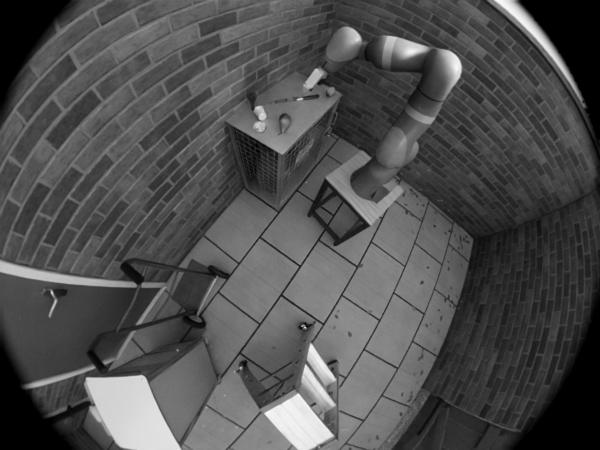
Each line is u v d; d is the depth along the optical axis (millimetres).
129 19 265
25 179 242
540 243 945
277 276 1593
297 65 1197
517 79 565
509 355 765
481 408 671
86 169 464
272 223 1737
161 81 533
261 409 651
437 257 1809
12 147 157
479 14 428
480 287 1482
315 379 915
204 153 1027
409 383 1369
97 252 673
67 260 516
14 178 198
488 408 616
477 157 1253
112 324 986
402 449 951
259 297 1523
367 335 1503
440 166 1602
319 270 1646
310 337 1235
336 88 1645
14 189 209
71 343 619
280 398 677
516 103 690
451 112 1146
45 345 411
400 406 1286
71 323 606
